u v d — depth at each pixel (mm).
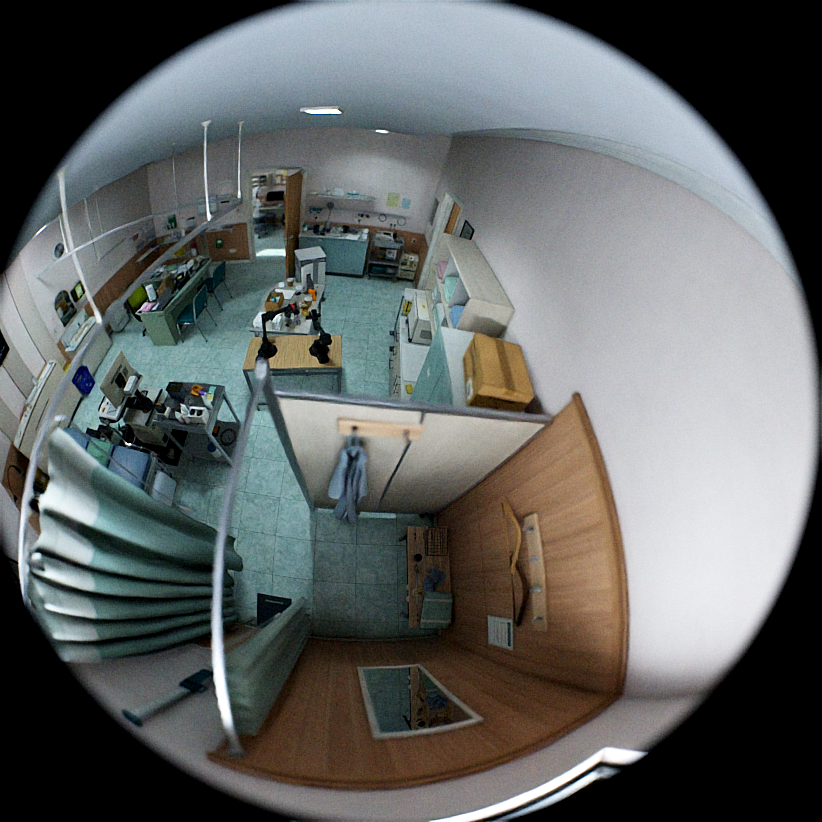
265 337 2376
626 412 744
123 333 3090
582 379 993
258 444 2754
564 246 1044
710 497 347
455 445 1330
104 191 1216
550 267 1182
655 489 569
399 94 414
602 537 746
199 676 479
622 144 401
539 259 1273
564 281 1083
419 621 1734
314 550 2294
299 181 3272
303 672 953
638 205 523
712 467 362
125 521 585
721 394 348
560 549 954
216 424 2577
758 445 199
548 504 1109
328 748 307
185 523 1184
